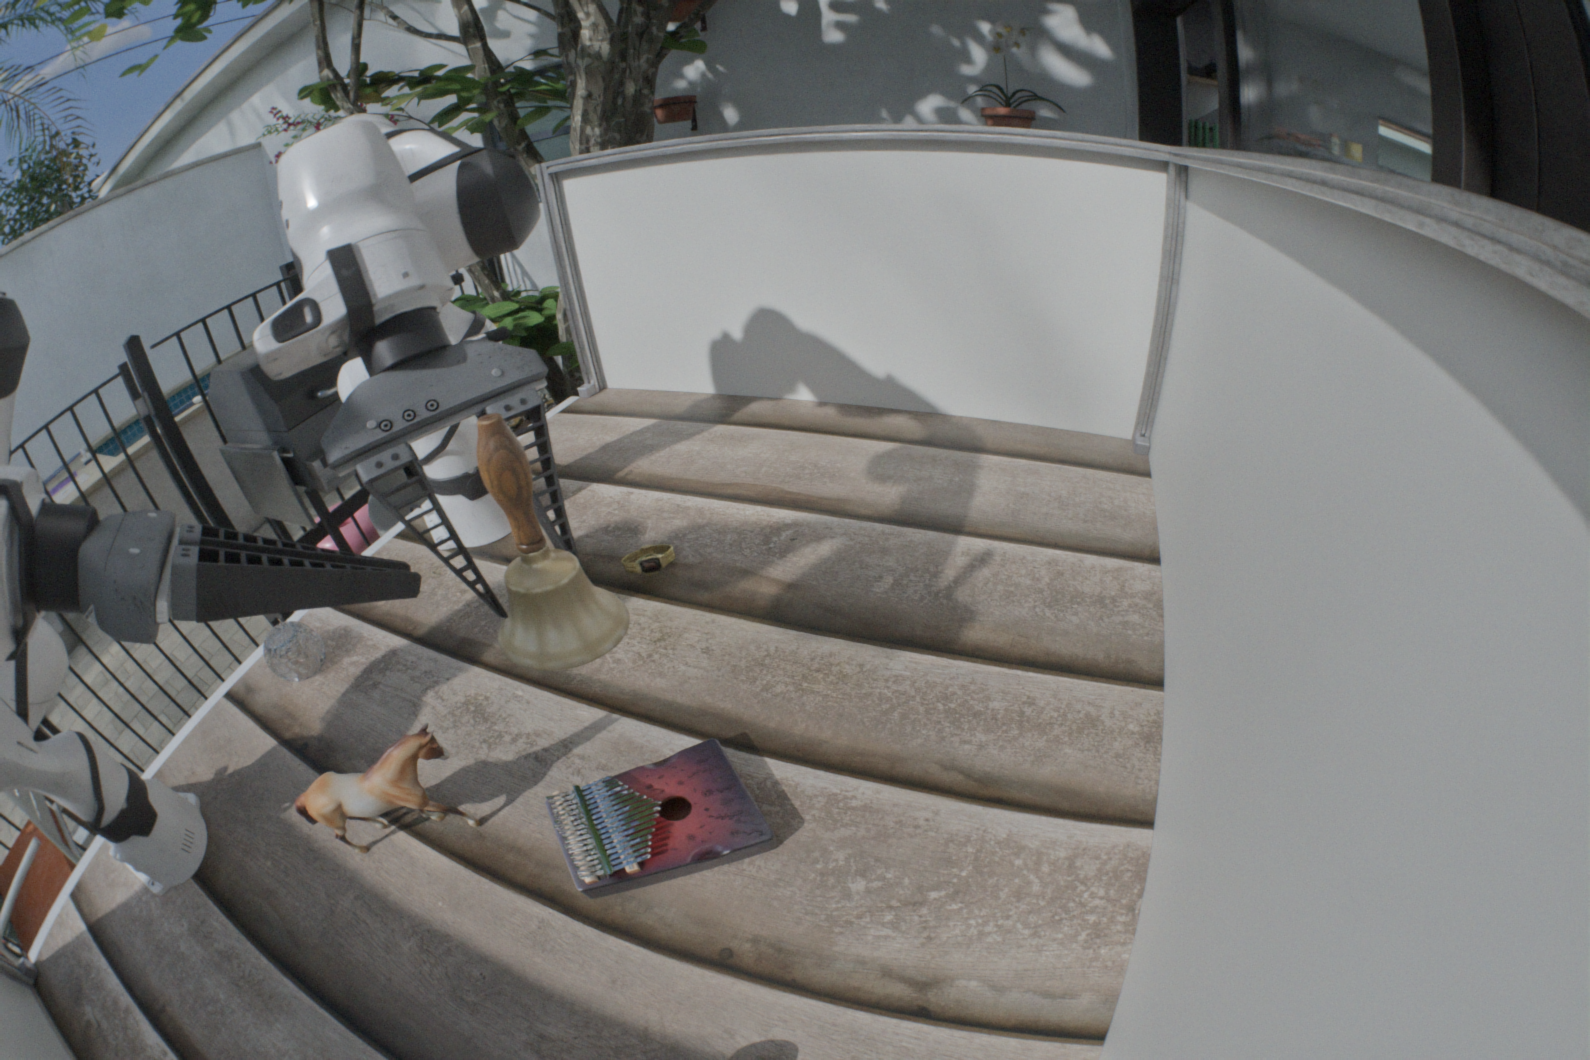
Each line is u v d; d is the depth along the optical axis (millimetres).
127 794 411
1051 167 845
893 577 865
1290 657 348
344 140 264
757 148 982
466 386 347
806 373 1290
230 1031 294
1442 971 86
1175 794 498
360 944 438
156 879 417
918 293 1093
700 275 1208
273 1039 307
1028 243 956
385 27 1857
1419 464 217
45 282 1476
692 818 556
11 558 122
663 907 505
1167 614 739
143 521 207
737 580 883
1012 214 929
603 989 430
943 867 524
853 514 989
